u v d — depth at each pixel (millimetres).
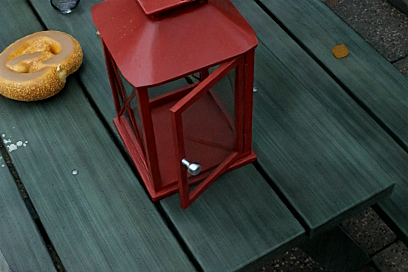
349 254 1462
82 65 993
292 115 913
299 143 880
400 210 1157
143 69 667
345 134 888
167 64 671
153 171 789
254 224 802
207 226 802
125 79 681
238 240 788
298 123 903
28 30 1050
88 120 921
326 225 809
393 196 1176
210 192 834
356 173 845
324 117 909
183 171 737
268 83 954
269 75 965
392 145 1251
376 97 1333
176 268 767
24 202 835
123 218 814
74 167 868
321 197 823
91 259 778
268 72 969
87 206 827
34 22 1062
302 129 896
